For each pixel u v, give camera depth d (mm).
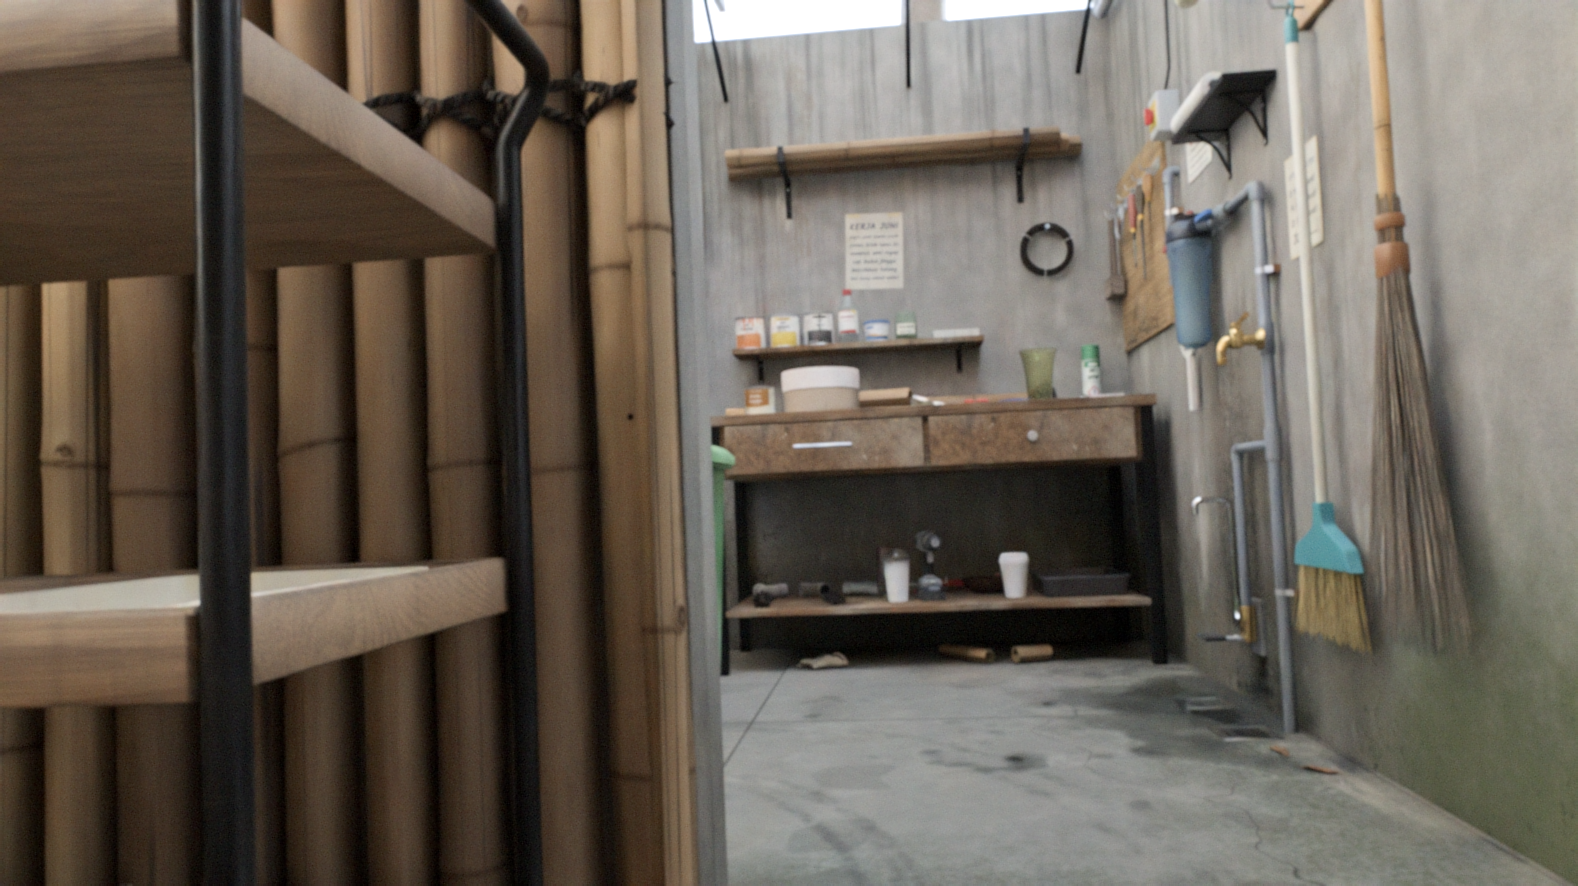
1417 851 1448
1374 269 1761
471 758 936
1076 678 2877
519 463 854
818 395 3176
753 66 3802
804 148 3560
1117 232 3507
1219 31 2497
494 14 748
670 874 907
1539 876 1341
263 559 977
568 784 926
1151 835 1561
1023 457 3084
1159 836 1555
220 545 473
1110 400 3064
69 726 974
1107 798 1755
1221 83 2172
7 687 483
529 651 848
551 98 958
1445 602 1541
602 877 946
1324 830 1550
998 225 3686
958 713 2485
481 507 955
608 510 940
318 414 965
